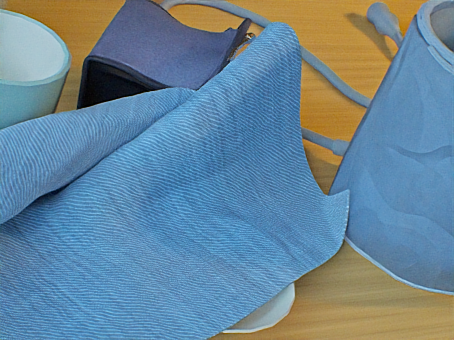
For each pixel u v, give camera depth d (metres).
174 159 0.649
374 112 0.703
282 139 0.718
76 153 0.613
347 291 0.686
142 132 0.650
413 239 0.687
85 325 0.587
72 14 0.829
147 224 0.647
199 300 0.612
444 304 0.704
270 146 0.711
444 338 0.680
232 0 0.917
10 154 0.586
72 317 0.590
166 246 0.640
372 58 0.914
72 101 0.748
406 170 0.676
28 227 0.637
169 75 0.695
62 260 0.621
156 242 0.640
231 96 0.662
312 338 0.646
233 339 0.626
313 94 0.845
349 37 0.929
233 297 0.621
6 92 0.602
